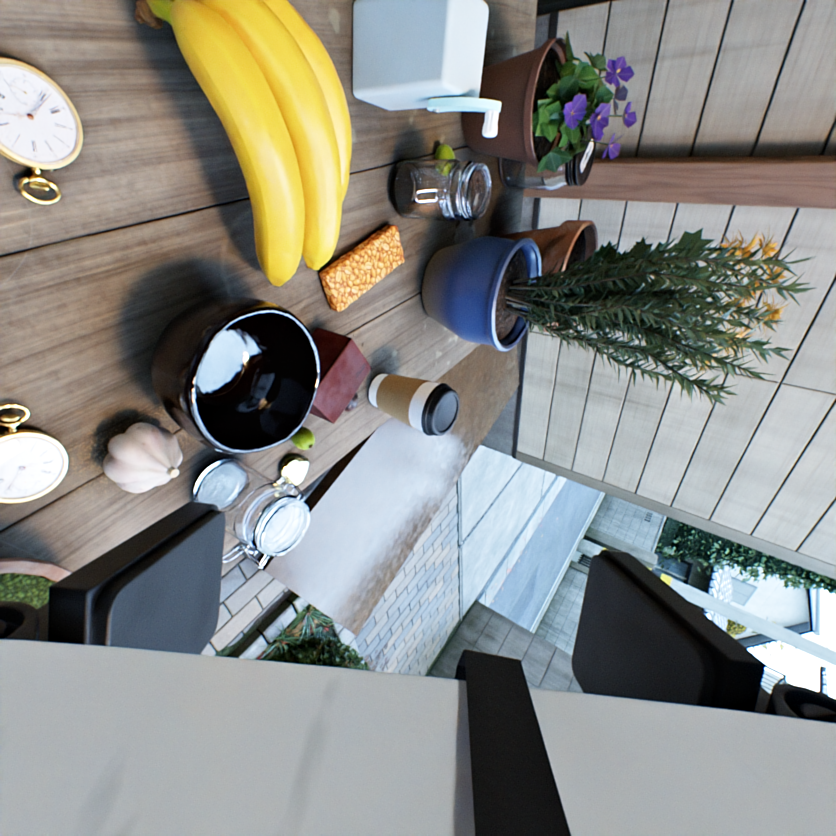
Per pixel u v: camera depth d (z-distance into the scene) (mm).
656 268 424
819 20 1019
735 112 1180
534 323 541
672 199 1275
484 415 1677
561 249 592
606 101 490
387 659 2809
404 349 589
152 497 361
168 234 308
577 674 97
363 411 558
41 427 283
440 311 558
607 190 1360
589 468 2113
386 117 436
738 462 1688
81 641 56
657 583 80
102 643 58
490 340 534
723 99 1180
